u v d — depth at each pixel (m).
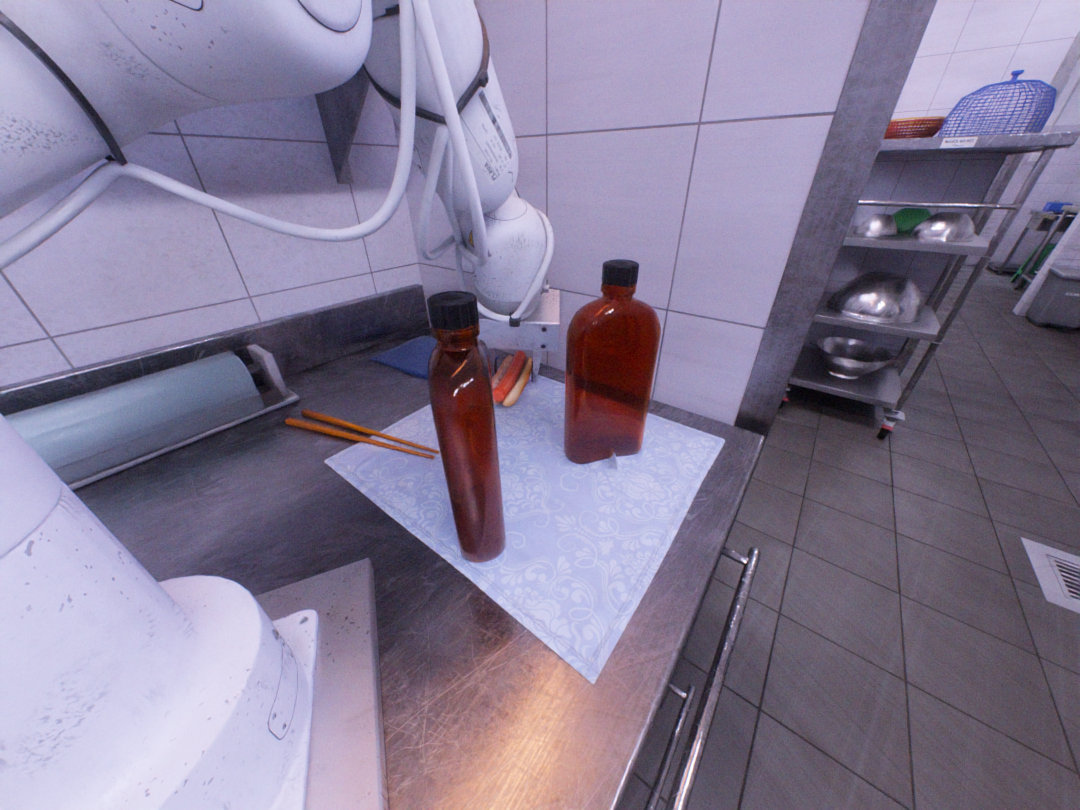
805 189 0.359
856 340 2.134
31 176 0.173
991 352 2.765
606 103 0.432
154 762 0.140
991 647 1.055
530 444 0.449
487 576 0.302
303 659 0.232
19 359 0.410
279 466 0.420
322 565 0.313
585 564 0.310
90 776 0.129
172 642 0.154
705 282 0.449
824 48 0.314
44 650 0.113
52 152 0.175
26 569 0.109
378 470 0.411
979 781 0.824
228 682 0.162
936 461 1.732
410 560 0.316
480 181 0.278
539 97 0.475
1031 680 0.986
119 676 0.132
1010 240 5.013
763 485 1.606
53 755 0.119
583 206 0.502
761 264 0.407
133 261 0.454
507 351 0.717
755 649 1.054
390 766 0.206
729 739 0.887
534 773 0.203
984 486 1.592
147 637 0.143
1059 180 4.592
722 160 0.389
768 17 0.326
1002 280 4.572
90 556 0.127
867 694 0.962
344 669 0.232
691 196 0.420
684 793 0.247
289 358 0.600
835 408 2.128
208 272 0.512
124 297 0.458
